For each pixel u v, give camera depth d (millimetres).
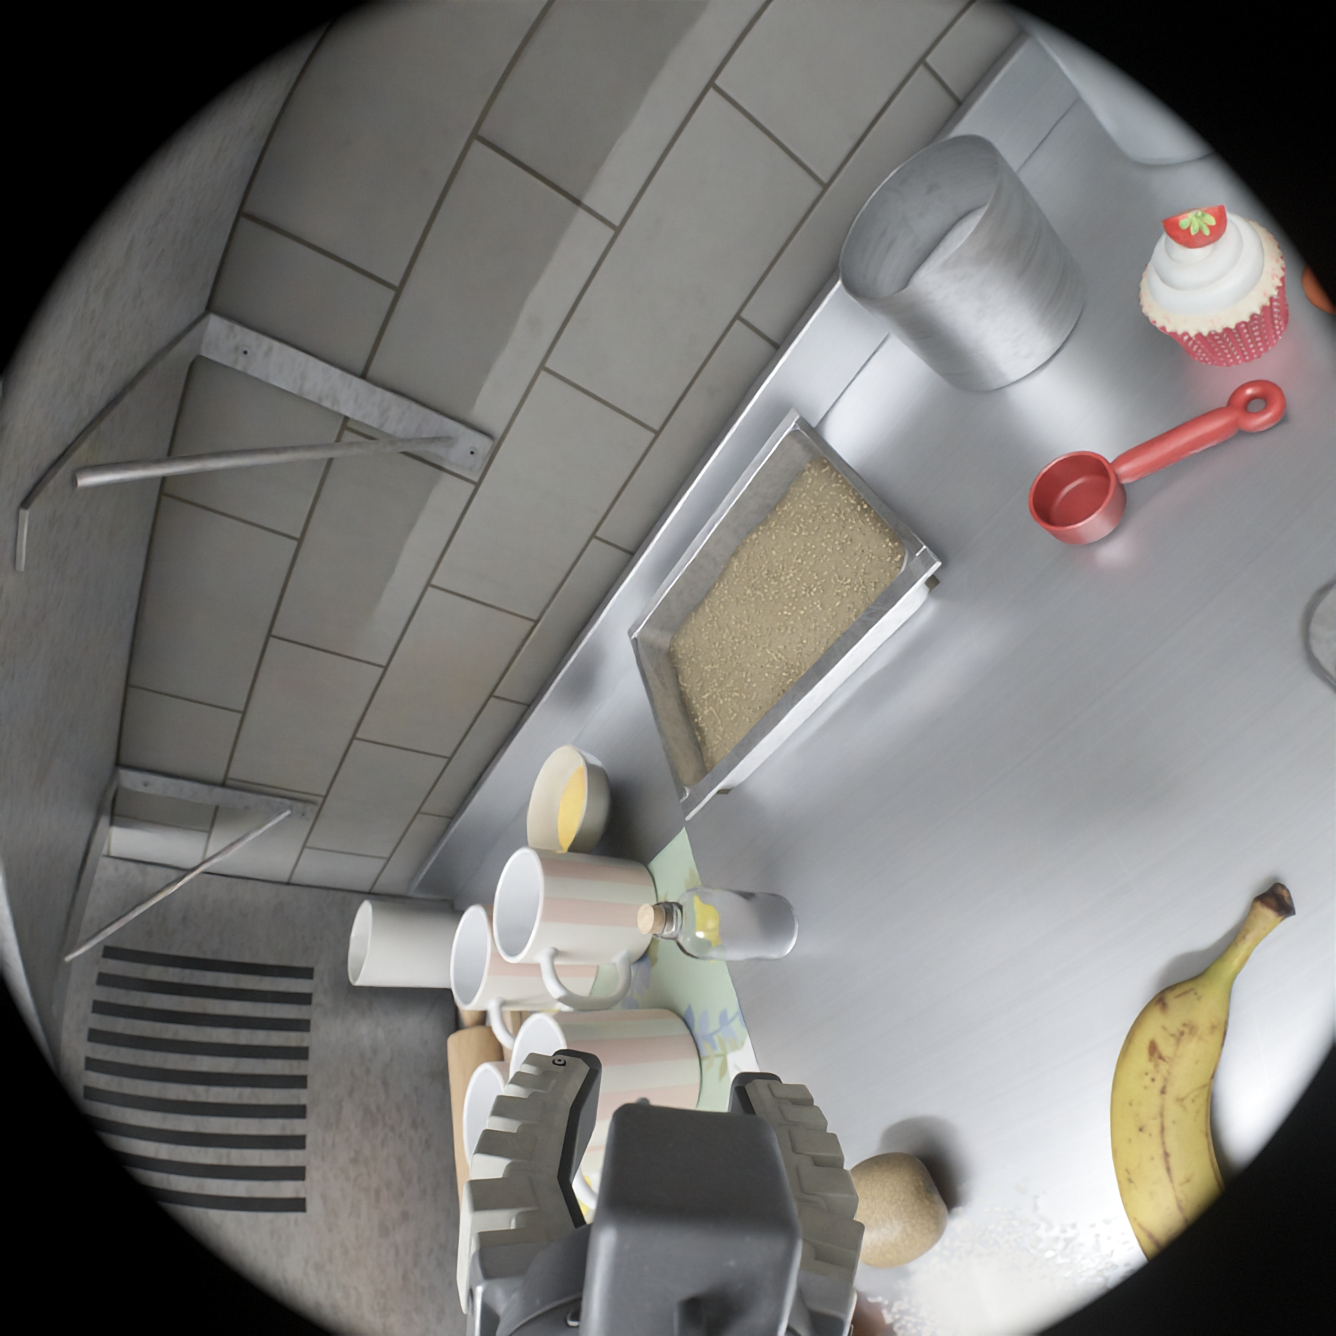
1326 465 223
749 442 492
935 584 365
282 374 380
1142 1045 206
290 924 713
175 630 485
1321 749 208
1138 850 252
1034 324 325
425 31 283
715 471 502
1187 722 250
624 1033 397
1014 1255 235
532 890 510
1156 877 244
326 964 707
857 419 462
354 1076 641
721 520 497
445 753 666
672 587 530
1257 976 205
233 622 496
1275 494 239
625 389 457
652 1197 65
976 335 330
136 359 256
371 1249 531
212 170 235
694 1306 59
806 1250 100
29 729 262
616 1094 368
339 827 702
